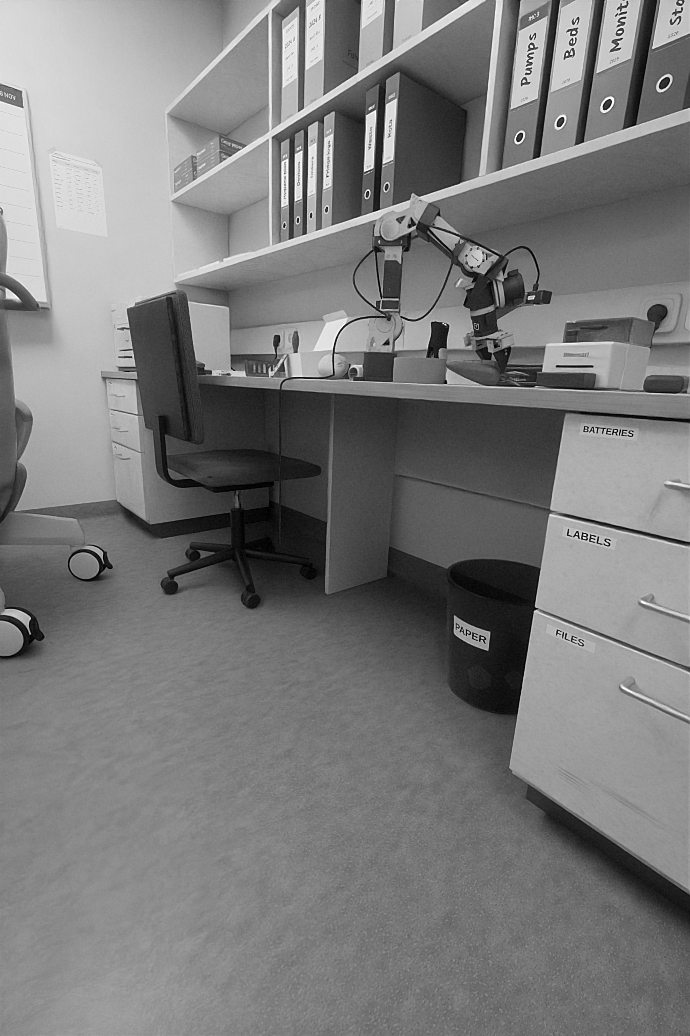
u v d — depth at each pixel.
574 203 1.236
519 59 1.053
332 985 0.636
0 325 1.484
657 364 1.199
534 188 1.152
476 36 1.194
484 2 1.087
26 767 0.964
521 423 1.431
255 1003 0.615
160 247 2.454
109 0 2.103
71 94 2.096
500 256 1.058
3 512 1.721
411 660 1.386
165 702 1.170
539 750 0.818
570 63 0.979
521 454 1.446
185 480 1.713
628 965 0.671
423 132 1.389
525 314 1.387
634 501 0.650
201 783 0.942
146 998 0.616
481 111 1.449
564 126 1.005
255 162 1.944
